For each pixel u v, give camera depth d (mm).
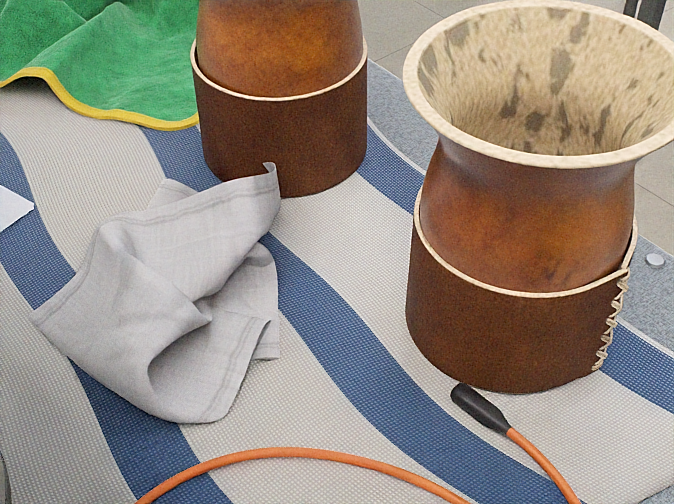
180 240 404
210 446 360
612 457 353
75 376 385
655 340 395
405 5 2370
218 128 446
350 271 426
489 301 339
